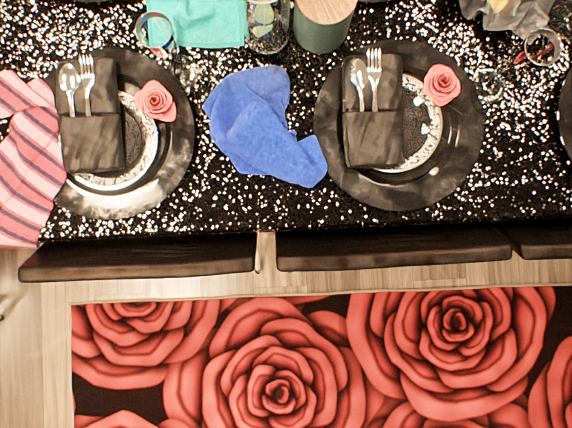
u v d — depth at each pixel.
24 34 1.028
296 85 1.021
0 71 1.024
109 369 1.726
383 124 0.978
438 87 0.976
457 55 1.024
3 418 1.725
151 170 1.009
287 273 1.745
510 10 0.990
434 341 1.728
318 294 1.732
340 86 1.005
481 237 1.005
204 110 1.020
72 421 1.714
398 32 1.026
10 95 1.013
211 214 1.010
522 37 1.017
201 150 1.016
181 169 0.995
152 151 0.997
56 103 0.979
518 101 1.019
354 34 1.027
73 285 1.745
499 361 1.724
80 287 1.745
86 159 0.971
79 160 0.968
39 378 1.731
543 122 1.017
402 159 0.985
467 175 0.992
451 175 0.995
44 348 1.736
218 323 1.730
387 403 1.719
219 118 0.981
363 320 1.730
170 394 1.722
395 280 1.743
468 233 1.027
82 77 0.984
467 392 1.720
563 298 1.729
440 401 1.719
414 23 1.027
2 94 1.019
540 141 1.016
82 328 1.728
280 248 1.000
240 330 1.731
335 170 0.995
